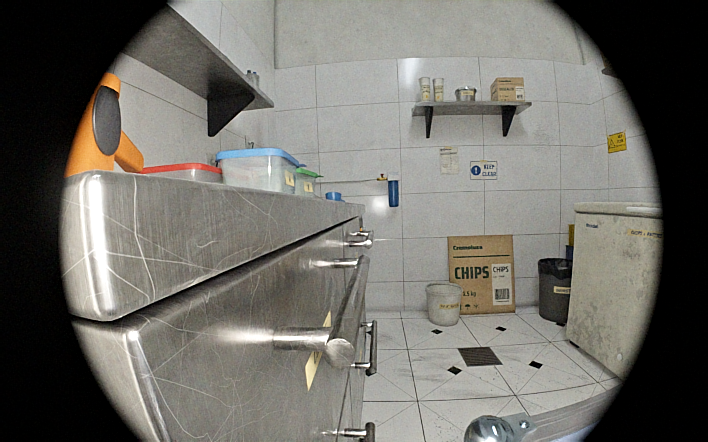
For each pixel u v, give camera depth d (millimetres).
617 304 1070
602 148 1809
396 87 1978
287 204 191
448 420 992
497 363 1350
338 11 1938
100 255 55
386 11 1914
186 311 101
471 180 2015
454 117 1973
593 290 1245
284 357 205
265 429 160
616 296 1080
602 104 1730
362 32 1946
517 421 180
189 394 96
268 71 1896
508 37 1869
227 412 121
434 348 1562
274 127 2030
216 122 1176
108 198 57
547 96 1899
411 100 1981
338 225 535
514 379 1203
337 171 2077
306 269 278
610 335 1100
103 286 56
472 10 1865
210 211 101
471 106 1778
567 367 1230
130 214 64
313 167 2086
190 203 89
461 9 1870
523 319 1855
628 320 988
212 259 102
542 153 1952
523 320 1838
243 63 1509
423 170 2032
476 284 2019
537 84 1895
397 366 1399
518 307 2082
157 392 80
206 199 99
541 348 1446
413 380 1271
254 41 1641
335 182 2087
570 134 1918
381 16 1921
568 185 1962
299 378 238
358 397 784
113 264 58
